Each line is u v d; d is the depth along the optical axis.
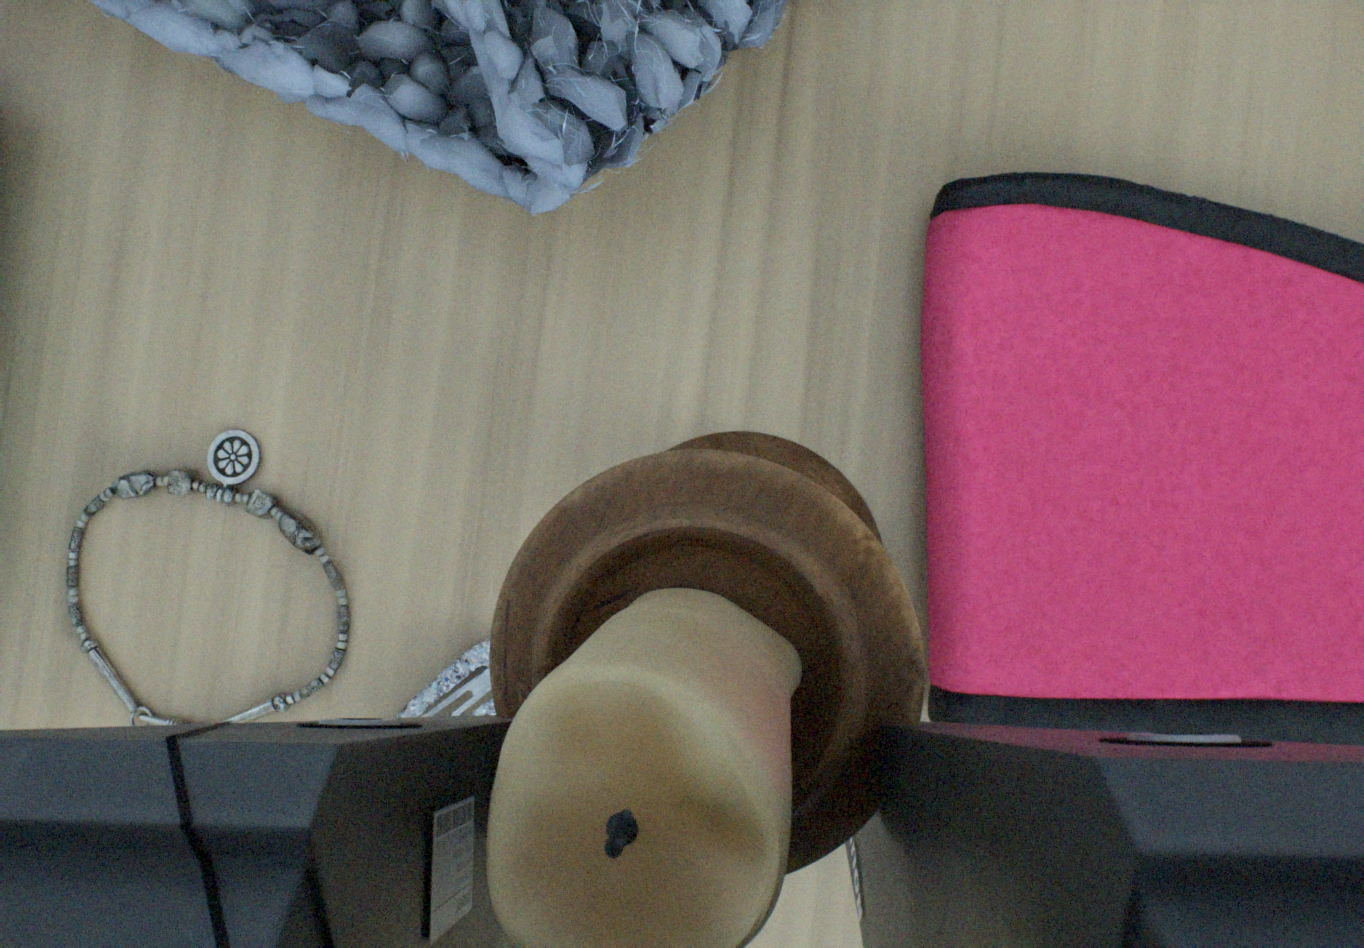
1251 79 0.225
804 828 0.103
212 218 0.269
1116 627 0.211
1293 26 0.224
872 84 0.240
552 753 0.056
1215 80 0.226
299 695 0.254
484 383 0.253
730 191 0.245
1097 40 0.231
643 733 0.055
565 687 0.056
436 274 0.257
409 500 0.255
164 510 0.267
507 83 0.184
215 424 0.266
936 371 0.222
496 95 0.186
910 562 0.232
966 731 0.082
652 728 0.055
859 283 0.238
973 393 0.218
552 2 0.193
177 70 0.274
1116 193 0.216
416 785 0.064
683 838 0.054
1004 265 0.219
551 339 0.250
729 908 0.053
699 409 0.243
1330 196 0.221
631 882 0.055
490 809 0.057
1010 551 0.215
